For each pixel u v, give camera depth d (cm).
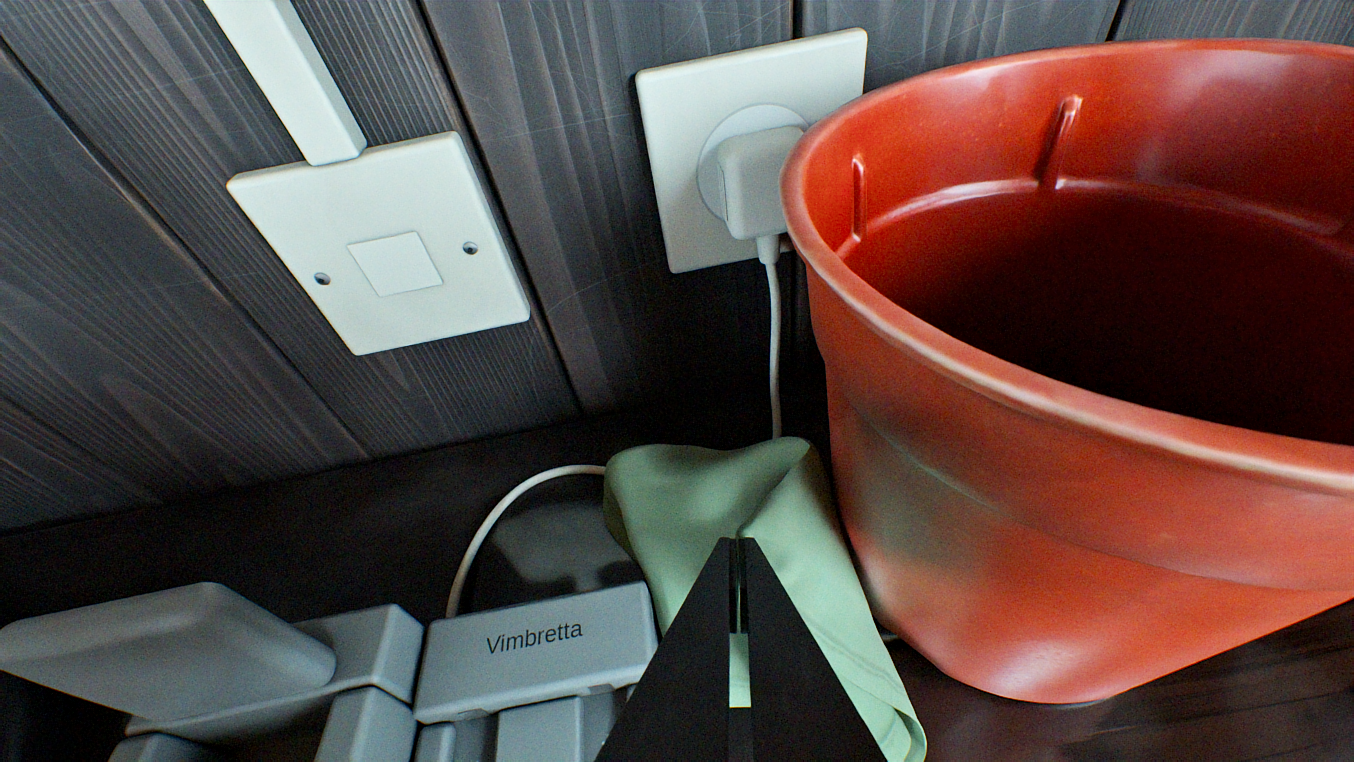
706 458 21.6
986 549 11.9
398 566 25.2
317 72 17.1
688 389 30.7
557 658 18.6
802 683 10.5
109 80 17.5
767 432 27.8
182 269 22.0
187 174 19.6
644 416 29.8
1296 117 14.5
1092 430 7.1
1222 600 10.0
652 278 25.4
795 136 19.1
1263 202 15.6
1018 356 22.6
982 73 16.7
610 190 22.2
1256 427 16.7
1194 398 18.5
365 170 19.1
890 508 14.2
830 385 15.4
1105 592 10.9
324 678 16.8
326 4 16.9
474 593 23.7
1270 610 10.1
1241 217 16.0
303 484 29.8
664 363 29.1
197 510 29.6
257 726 18.2
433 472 29.1
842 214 16.9
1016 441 8.7
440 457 29.8
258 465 30.3
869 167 17.0
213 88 18.0
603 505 25.7
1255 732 16.7
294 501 29.0
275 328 24.4
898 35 19.7
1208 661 18.2
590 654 18.6
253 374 26.0
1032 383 7.5
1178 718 17.2
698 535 19.7
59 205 19.8
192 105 18.2
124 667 14.1
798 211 11.8
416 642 19.7
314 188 19.3
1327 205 14.6
